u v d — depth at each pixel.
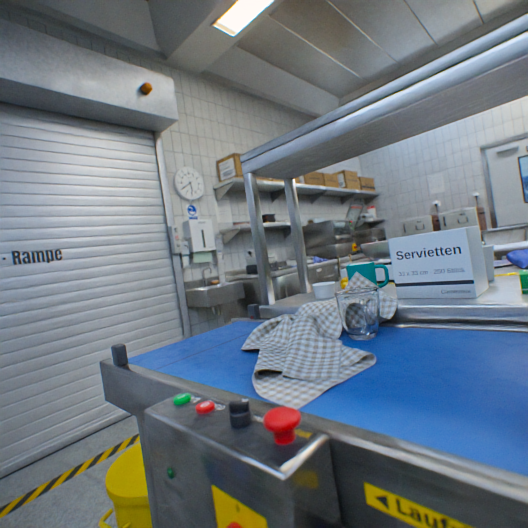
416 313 0.695
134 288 2.585
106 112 2.396
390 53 3.950
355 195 5.294
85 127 2.454
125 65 2.406
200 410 0.408
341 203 5.215
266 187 3.638
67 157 2.335
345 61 3.973
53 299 2.175
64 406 2.155
